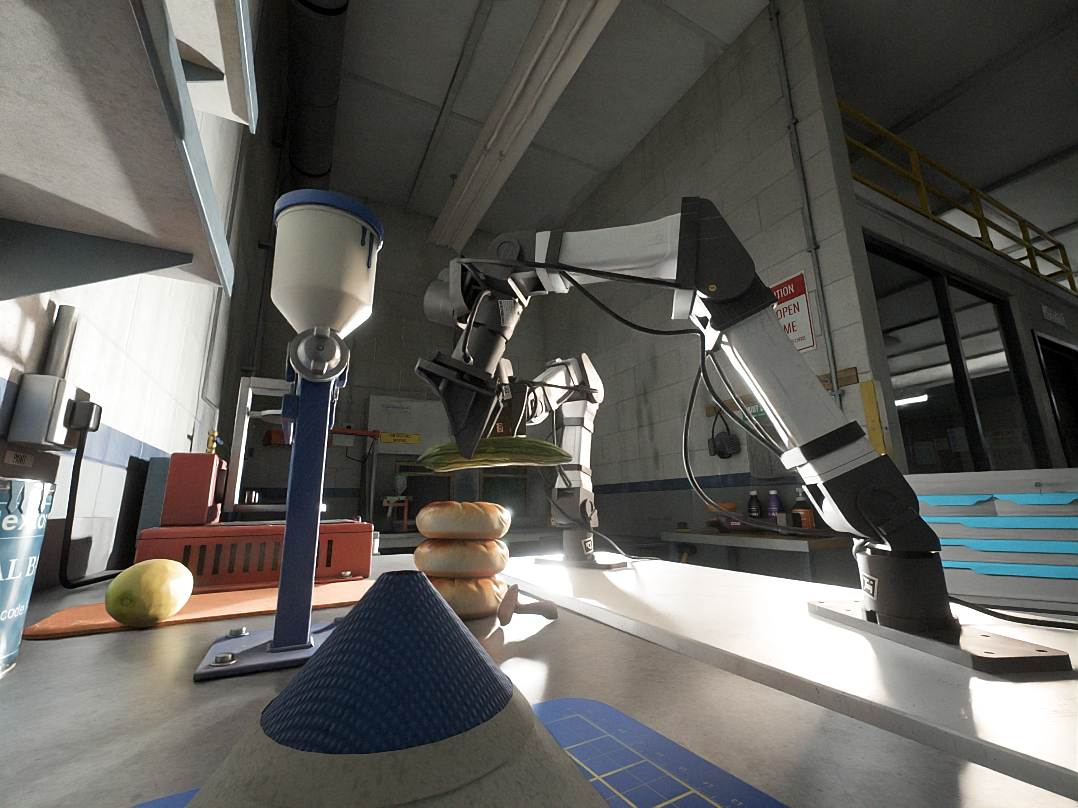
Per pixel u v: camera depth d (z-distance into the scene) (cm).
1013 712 25.6
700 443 267.4
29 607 53.7
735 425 246.8
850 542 171.0
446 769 8.5
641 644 36.3
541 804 9.1
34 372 62.5
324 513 340.5
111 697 27.2
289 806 7.8
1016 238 321.1
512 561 100.8
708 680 28.7
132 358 96.6
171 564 44.2
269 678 30.0
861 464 42.2
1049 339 305.6
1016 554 124.9
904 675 31.3
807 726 22.5
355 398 367.4
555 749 10.9
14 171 43.2
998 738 22.8
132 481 103.6
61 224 51.3
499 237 58.0
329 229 43.2
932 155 365.3
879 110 322.8
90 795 17.8
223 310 186.0
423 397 392.9
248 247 232.4
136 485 106.4
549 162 367.6
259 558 66.4
